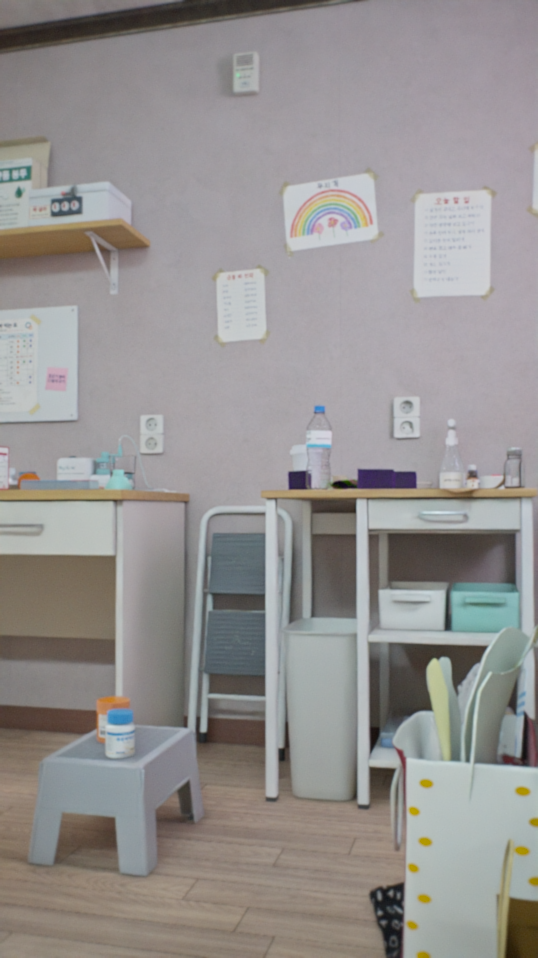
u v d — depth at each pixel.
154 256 2.664
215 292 2.612
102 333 2.697
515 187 2.409
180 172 2.654
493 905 0.923
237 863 1.680
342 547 2.489
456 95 2.458
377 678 2.451
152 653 2.329
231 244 2.605
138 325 2.668
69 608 2.645
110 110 2.719
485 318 2.416
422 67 2.485
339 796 2.037
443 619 2.054
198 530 2.596
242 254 2.595
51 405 2.714
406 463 2.454
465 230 2.437
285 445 2.541
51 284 2.746
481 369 2.413
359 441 2.489
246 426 2.572
